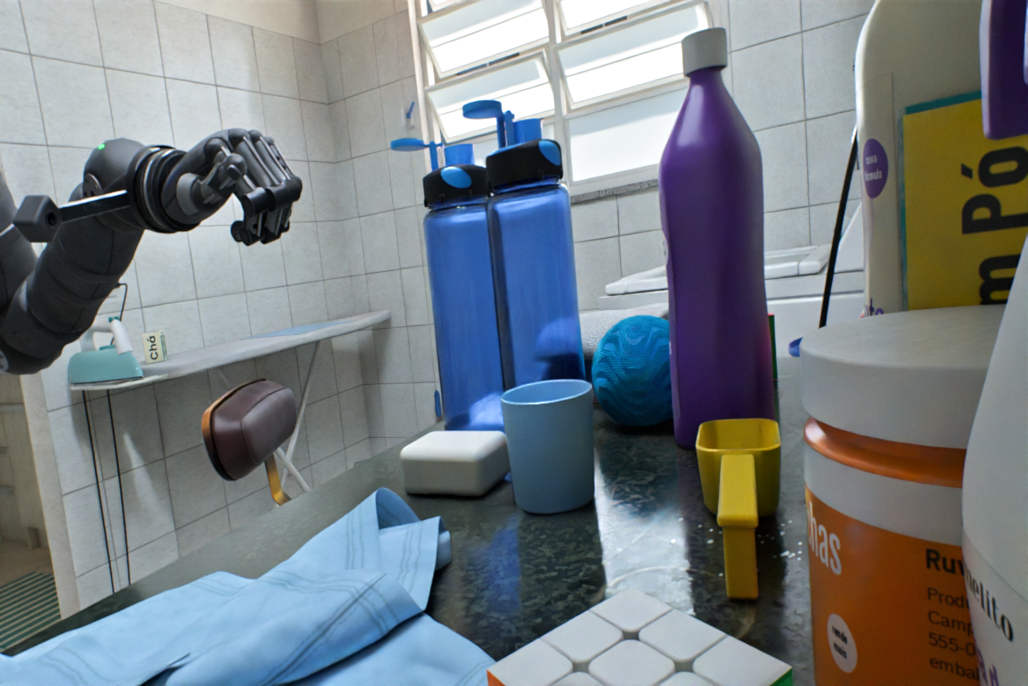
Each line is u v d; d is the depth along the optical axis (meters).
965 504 0.141
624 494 0.452
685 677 0.161
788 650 0.270
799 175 1.987
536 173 0.519
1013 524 0.119
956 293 0.263
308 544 0.381
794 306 1.348
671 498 0.434
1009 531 0.121
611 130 2.326
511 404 0.436
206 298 2.360
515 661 0.176
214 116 2.409
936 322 0.227
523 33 2.485
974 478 0.135
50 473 1.952
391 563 0.361
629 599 0.197
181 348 2.271
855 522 0.200
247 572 0.423
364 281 2.941
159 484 2.193
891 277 0.406
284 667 0.287
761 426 0.430
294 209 2.716
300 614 0.301
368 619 0.302
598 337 0.696
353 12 2.759
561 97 2.390
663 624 0.183
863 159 0.423
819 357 0.208
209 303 2.368
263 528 0.495
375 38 2.719
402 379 2.908
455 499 0.490
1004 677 0.129
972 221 0.258
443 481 0.493
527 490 0.442
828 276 0.562
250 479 2.498
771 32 1.972
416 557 0.366
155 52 2.222
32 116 1.901
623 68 2.292
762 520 0.386
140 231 0.690
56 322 0.741
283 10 2.703
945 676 0.184
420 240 2.713
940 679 0.185
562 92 2.398
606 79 2.339
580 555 0.375
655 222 2.229
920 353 0.189
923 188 0.264
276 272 2.627
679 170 0.486
